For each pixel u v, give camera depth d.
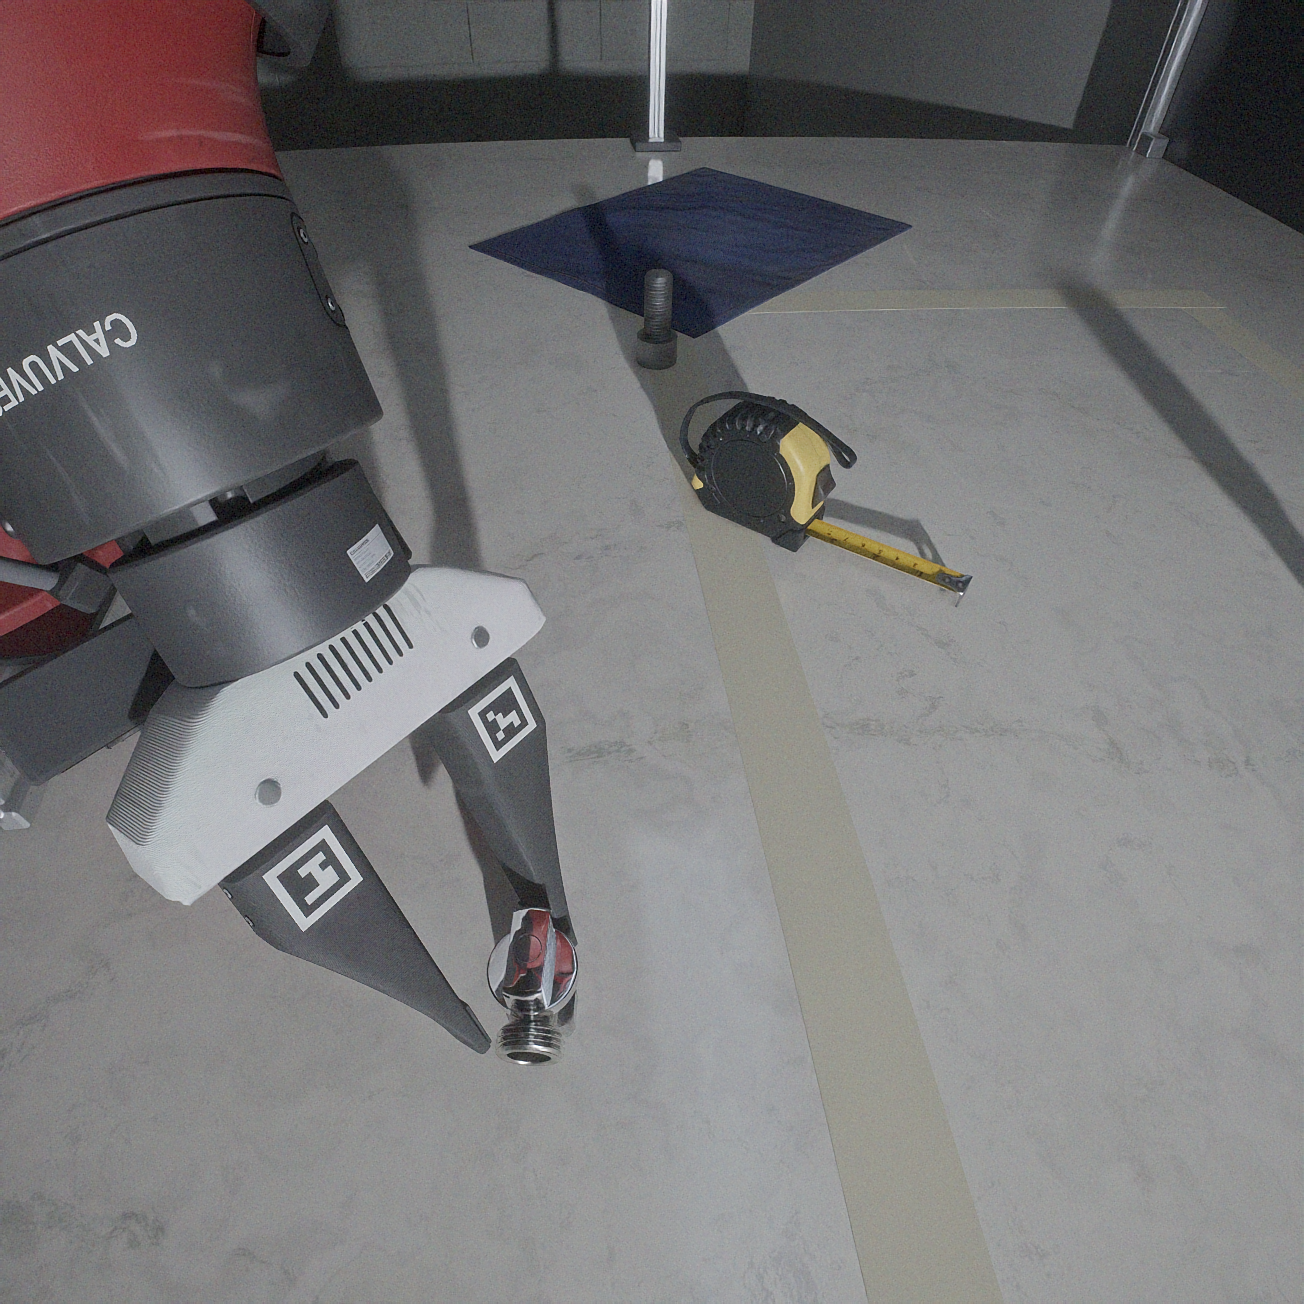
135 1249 0.212
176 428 0.131
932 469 0.488
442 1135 0.236
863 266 0.714
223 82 0.133
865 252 0.739
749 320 0.628
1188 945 0.281
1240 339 0.638
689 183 0.868
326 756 0.173
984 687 0.366
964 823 0.316
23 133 0.110
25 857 0.296
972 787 0.328
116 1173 0.225
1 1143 0.228
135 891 0.288
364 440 0.499
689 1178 0.230
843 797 0.323
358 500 0.170
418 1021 0.260
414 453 0.489
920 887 0.297
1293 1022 0.261
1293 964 0.275
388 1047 0.254
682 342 0.598
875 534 0.442
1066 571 0.424
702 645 0.381
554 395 0.540
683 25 2.872
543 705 0.354
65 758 0.185
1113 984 0.271
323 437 0.149
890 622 0.394
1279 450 0.518
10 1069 0.243
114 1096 0.239
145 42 0.118
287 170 0.901
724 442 0.410
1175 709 0.358
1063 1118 0.241
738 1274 0.213
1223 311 0.678
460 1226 0.220
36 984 0.262
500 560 0.421
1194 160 0.986
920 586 0.413
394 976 0.197
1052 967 0.275
